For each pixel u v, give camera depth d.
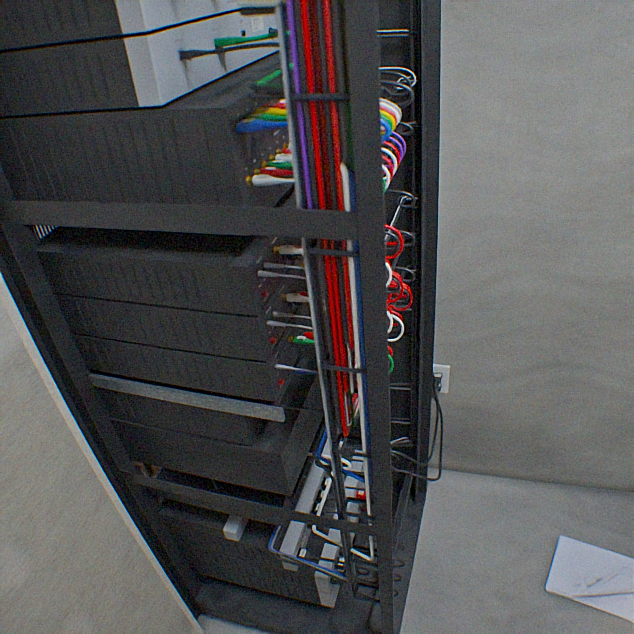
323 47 0.479
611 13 0.969
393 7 0.922
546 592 1.488
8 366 0.740
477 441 1.778
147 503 1.187
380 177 0.533
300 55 0.487
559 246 1.299
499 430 1.723
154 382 0.973
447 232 1.356
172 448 1.038
